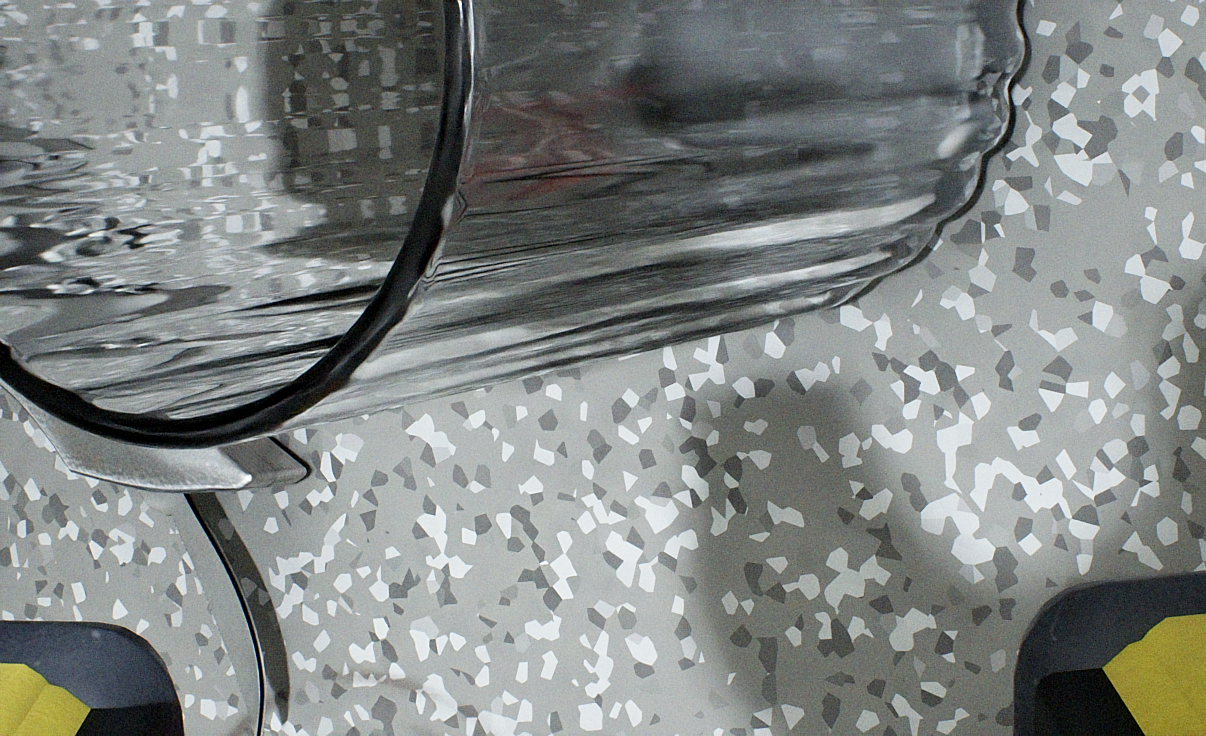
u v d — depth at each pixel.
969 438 0.297
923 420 0.300
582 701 0.330
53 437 0.353
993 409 0.295
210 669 0.363
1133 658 0.112
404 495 0.341
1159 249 0.282
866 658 0.307
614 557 0.325
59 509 0.375
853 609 0.307
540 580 0.331
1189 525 0.284
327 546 0.349
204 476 0.340
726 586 0.316
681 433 0.317
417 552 0.341
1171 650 0.112
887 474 0.303
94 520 0.371
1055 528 0.292
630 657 0.325
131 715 0.113
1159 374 0.284
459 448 0.335
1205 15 0.276
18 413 0.377
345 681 0.350
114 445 0.347
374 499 0.344
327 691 0.352
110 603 0.372
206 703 0.364
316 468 0.348
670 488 0.319
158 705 0.116
